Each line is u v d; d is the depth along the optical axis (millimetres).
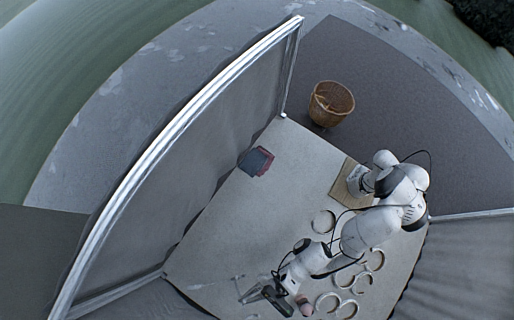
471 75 2846
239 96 600
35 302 214
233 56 426
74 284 222
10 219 313
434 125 2068
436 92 2350
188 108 362
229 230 919
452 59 2980
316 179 1014
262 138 1098
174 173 512
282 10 2952
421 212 349
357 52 2525
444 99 2307
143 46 2589
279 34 455
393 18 3359
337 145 1909
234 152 911
